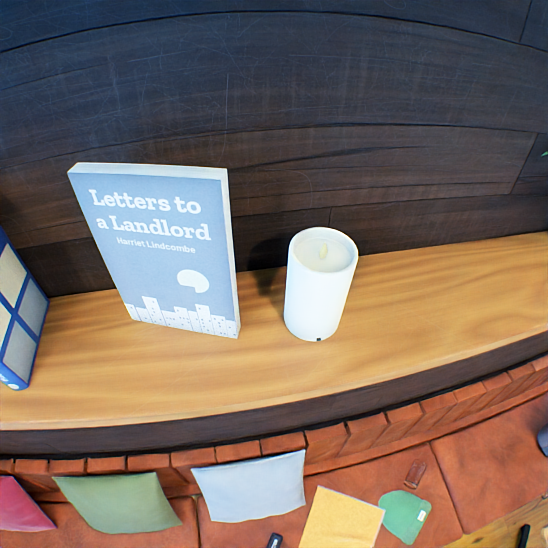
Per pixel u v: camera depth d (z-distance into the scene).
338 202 0.442
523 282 0.485
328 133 0.365
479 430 1.395
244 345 0.414
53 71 0.254
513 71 0.327
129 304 0.411
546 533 0.846
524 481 1.190
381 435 1.240
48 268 0.423
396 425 1.187
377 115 0.355
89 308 0.448
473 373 1.210
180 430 0.979
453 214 0.500
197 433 1.028
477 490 1.198
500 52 0.308
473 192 0.472
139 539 1.093
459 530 1.089
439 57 0.310
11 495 0.916
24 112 0.272
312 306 0.366
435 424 1.367
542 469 1.213
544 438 1.257
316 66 0.305
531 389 1.520
